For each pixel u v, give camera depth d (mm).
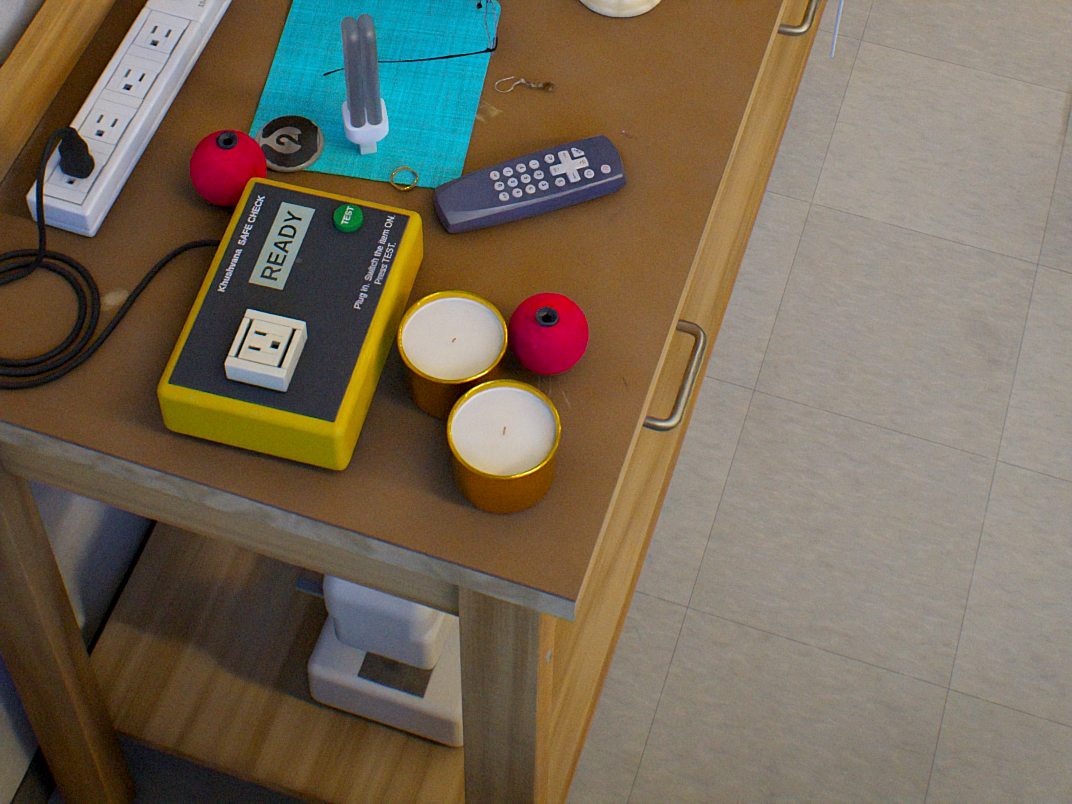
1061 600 2398
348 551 1567
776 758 2269
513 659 1570
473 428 1454
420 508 1465
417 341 1500
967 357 2612
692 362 1678
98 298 1570
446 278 1594
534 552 1444
